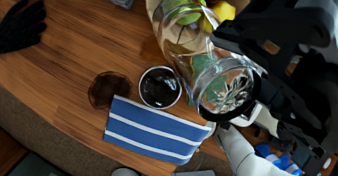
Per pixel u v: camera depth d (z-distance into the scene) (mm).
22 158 1543
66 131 426
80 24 377
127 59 397
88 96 409
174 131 430
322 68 54
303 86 72
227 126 573
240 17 81
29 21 357
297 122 97
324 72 53
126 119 420
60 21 373
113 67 399
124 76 404
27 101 408
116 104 410
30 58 386
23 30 362
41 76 396
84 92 408
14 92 401
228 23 121
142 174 1808
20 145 1700
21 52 381
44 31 375
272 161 636
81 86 405
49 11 366
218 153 776
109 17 377
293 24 50
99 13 374
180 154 440
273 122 553
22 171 1339
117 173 1684
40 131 1686
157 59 398
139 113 418
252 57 100
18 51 380
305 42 51
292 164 709
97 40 386
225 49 128
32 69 392
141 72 403
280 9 58
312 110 64
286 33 58
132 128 425
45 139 1706
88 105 414
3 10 352
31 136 1698
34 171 1460
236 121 542
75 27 378
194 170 1818
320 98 63
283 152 802
